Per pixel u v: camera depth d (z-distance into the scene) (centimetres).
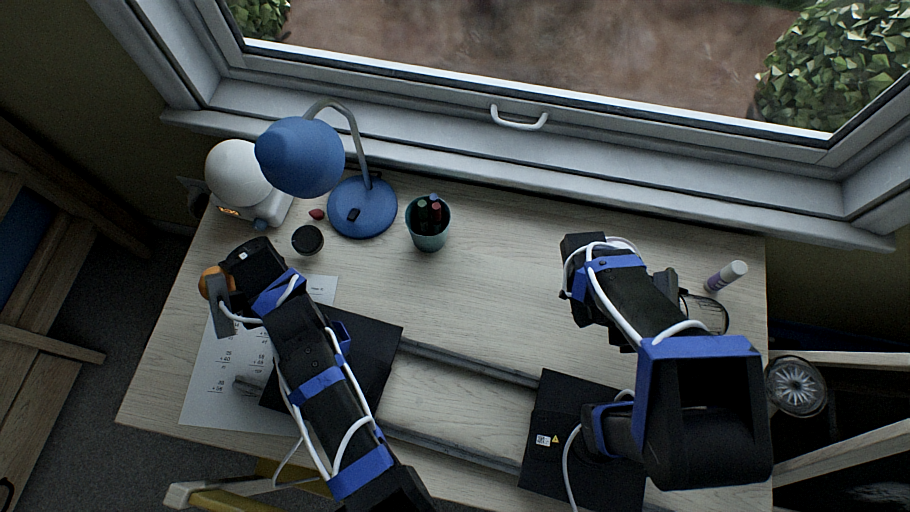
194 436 82.6
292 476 107.7
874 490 80.6
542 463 78.4
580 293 67.2
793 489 88.7
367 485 53.2
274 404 81.9
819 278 110.5
